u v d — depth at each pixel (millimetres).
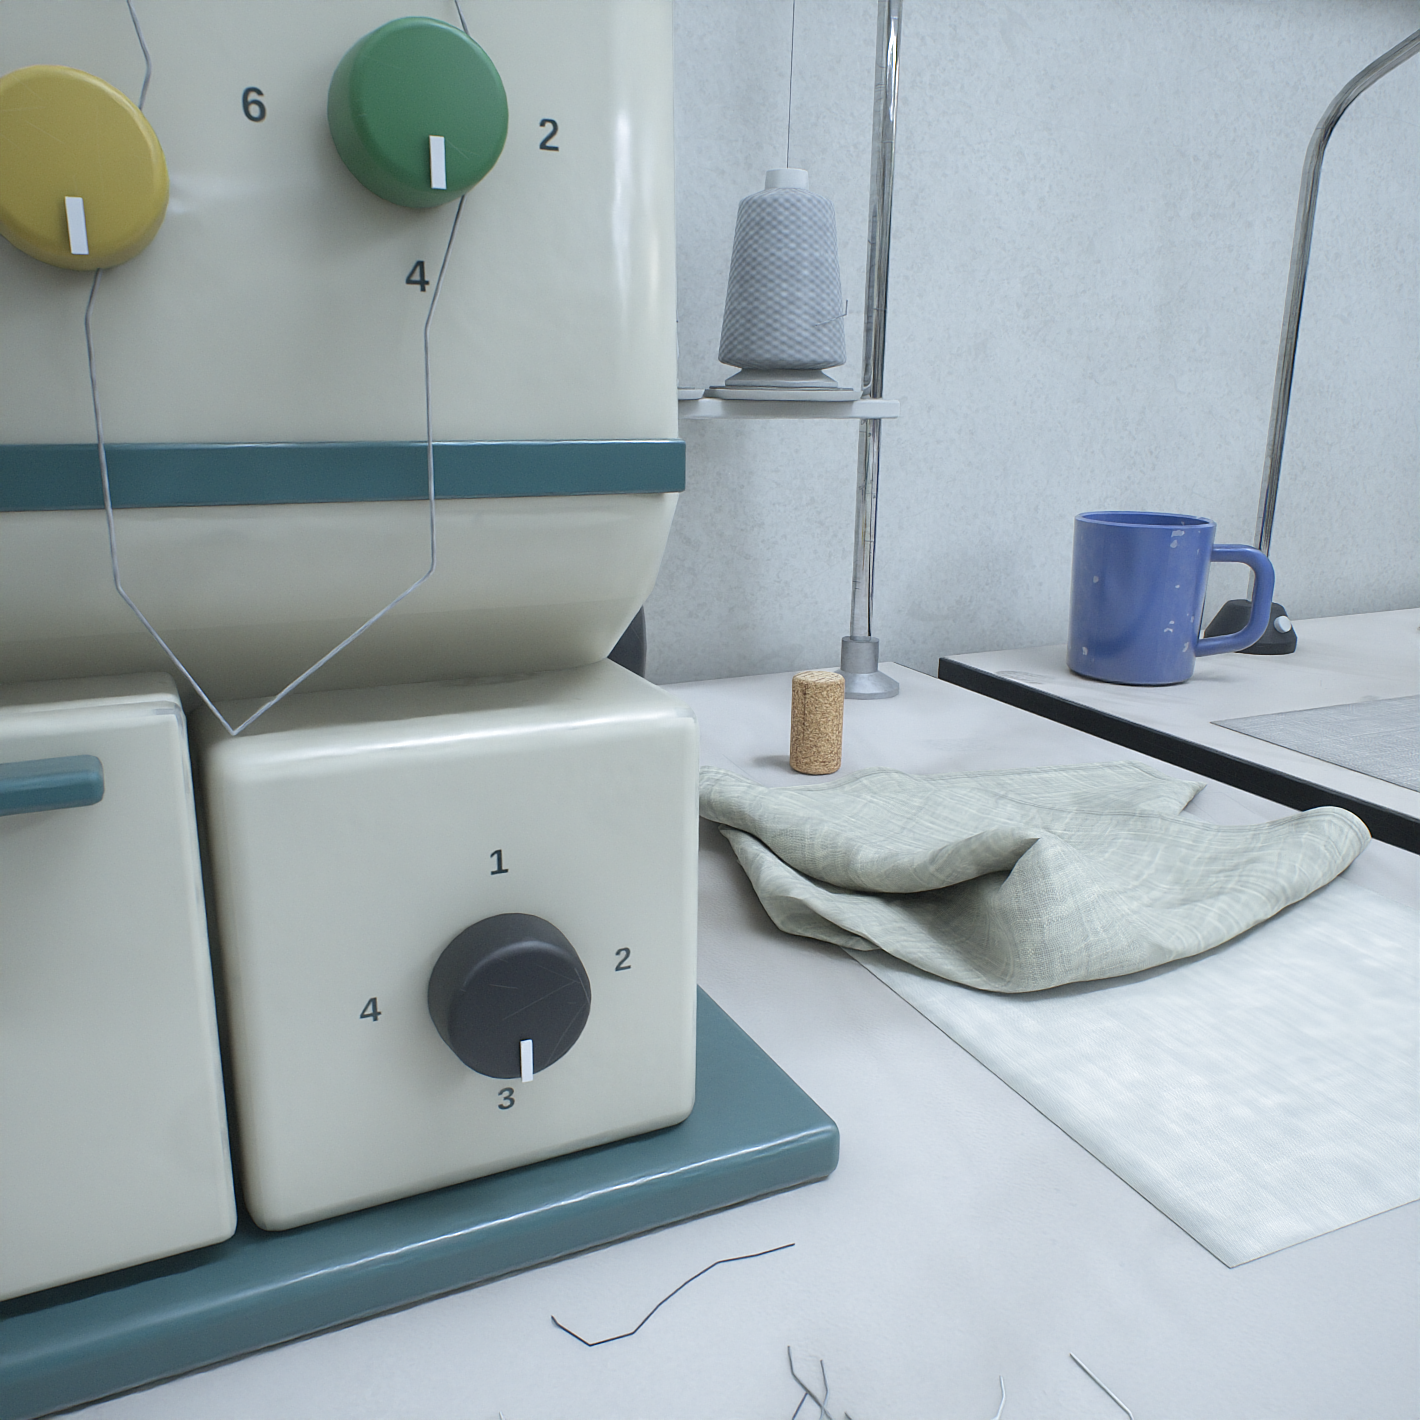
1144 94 794
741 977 375
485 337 214
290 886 221
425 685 260
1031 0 741
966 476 806
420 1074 242
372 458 208
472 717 236
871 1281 250
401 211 204
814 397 618
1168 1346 235
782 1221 267
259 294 197
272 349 199
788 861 440
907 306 755
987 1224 268
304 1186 236
